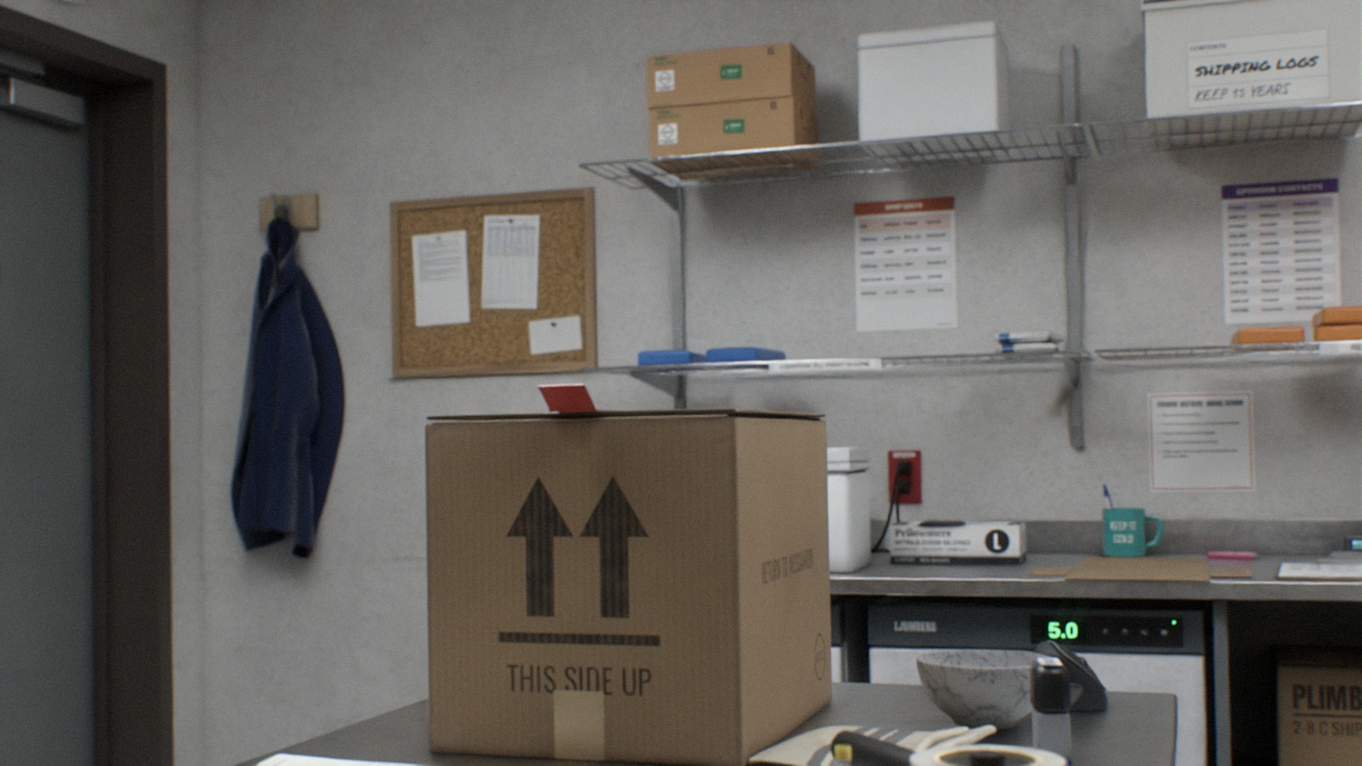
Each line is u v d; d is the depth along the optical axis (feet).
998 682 4.824
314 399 12.379
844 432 11.188
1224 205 10.385
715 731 4.452
